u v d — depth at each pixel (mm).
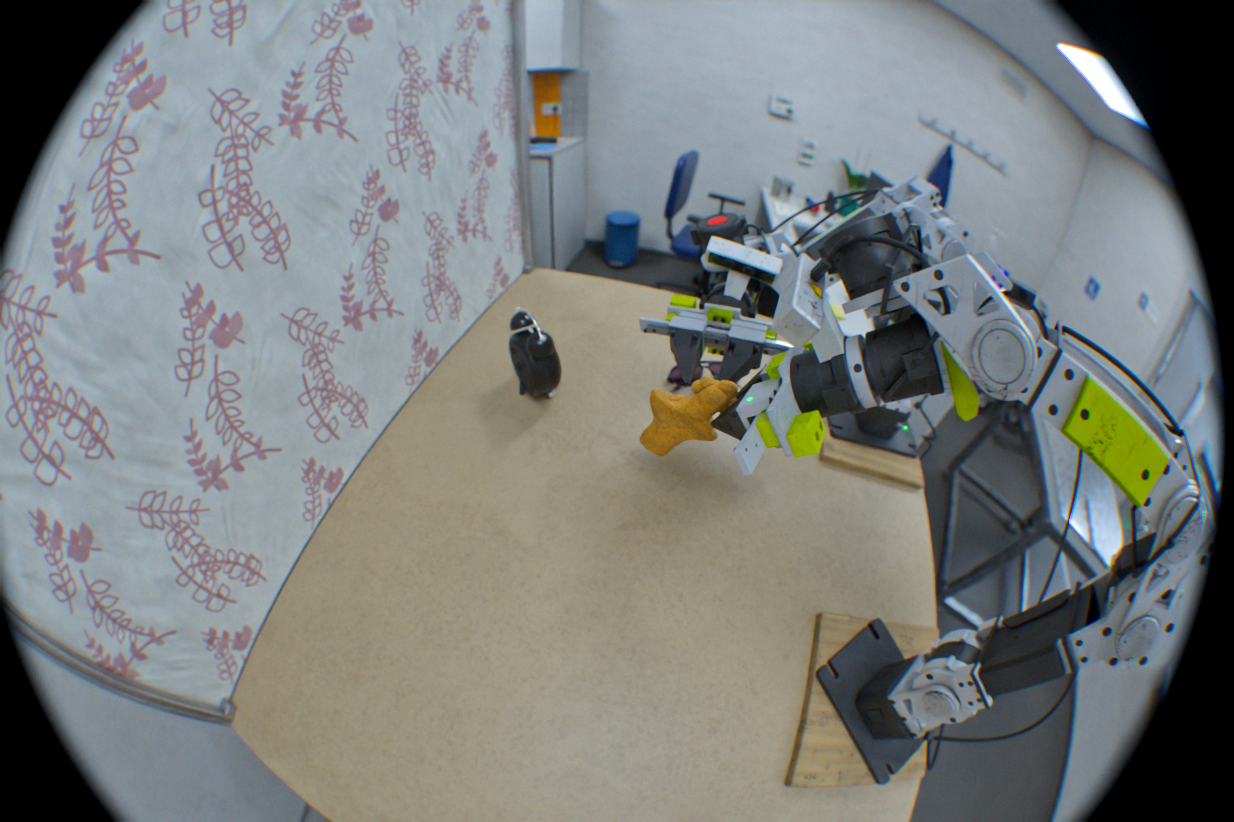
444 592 439
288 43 160
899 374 213
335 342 444
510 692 367
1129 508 1159
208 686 240
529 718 348
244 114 174
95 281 92
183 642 217
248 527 344
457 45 389
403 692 350
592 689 374
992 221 1471
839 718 317
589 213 2661
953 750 688
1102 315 832
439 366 702
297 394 400
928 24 712
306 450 434
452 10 328
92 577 101
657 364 718
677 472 567
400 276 530
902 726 243
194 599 249
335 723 304
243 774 322
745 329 418
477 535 493
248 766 347
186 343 223
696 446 599
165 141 103
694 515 522
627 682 380
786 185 1847
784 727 333
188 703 191
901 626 383
